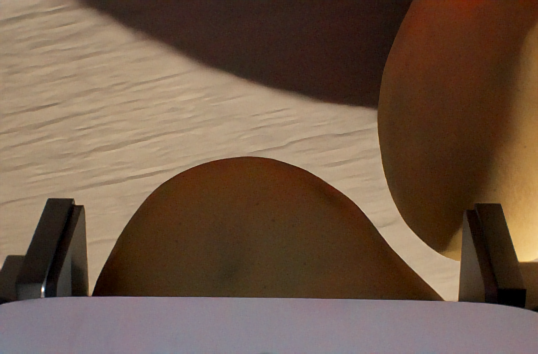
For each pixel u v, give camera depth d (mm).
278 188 277
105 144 360
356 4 340
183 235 272
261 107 354
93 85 351
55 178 365
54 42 345
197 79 350
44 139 359
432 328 213
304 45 346
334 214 277
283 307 218
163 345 207
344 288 274
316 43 345
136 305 219
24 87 351
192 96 353
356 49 346
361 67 349
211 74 350
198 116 356
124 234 285
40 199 368
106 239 374
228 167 284
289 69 349
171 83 351
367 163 362
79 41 345
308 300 221
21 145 360
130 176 364
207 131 358
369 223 285
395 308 218
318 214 275
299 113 355
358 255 276
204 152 361
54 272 258
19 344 209
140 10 341
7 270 274
